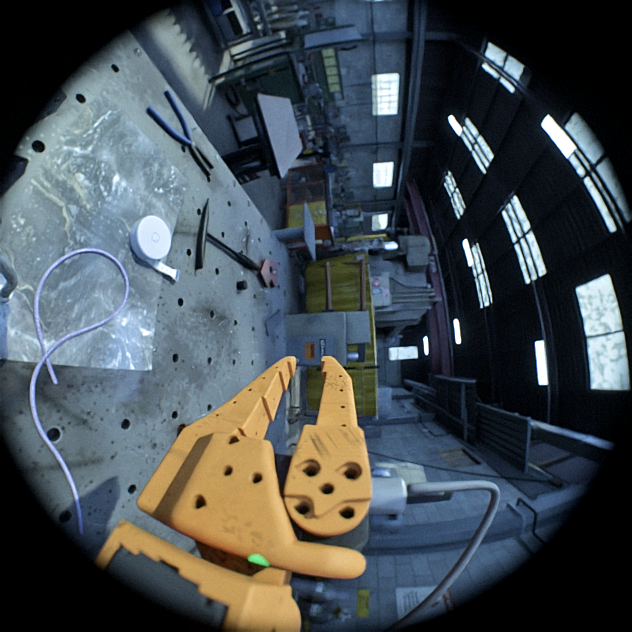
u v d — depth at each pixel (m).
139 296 0.270
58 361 0.145
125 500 0.176
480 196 7.380
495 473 2.778
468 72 4.875
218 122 1.704
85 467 0.144
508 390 6.333
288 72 1.496
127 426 0.223
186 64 1.091
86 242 0.183
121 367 0.228
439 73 6.170
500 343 7.149
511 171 4.977
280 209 3.625
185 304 0.372
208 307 0.442
